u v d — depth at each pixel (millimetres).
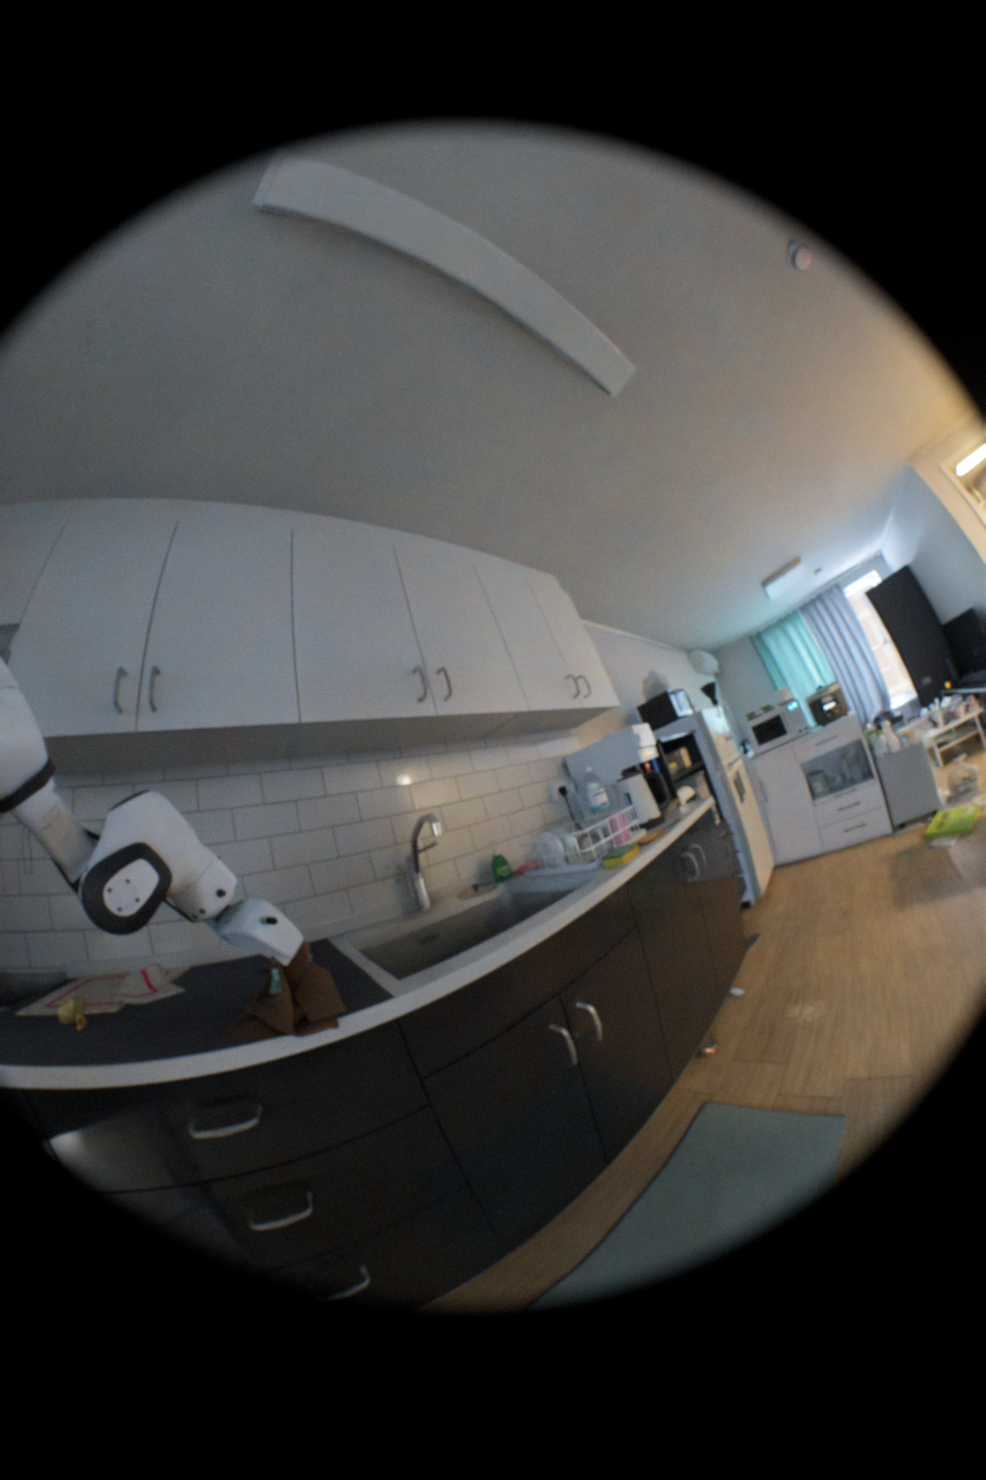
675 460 1178
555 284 492
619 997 605
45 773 219
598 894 677
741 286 380
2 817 427
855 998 474
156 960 561
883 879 861
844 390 628
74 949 439
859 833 1283
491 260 403
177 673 642
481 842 1256
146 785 737
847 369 518
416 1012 415
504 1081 409
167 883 284
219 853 788
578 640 1650
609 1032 550
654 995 660
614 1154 385
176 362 434
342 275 399
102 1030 226
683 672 3534
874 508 1487
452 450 1019
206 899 322
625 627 2814
